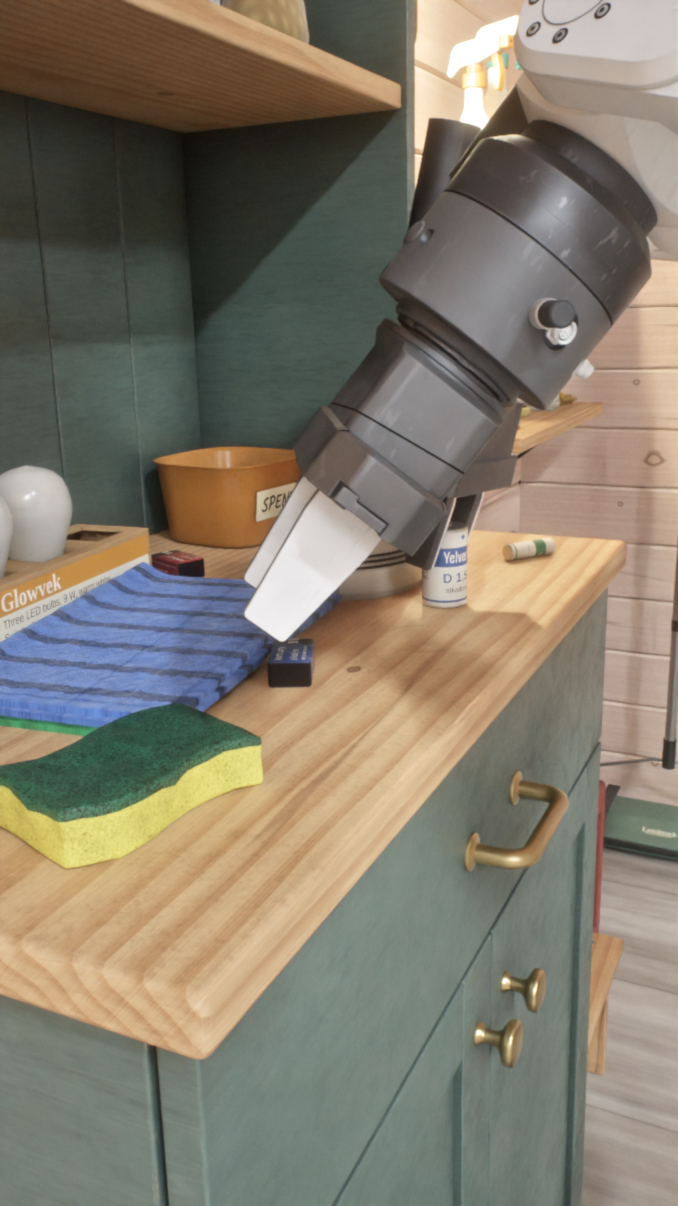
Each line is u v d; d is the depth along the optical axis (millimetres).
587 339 409
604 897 2017
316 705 589
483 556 919
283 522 475
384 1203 565
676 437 2105
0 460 844
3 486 731
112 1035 382
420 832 560
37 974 373
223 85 806
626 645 2260
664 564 2180
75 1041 392
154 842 444
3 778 448
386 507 389
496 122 446
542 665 770
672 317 2050
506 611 756
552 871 870
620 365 2116
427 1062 610
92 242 919
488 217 389
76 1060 395
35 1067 407
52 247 875
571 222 382
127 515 1001
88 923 387
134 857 432
